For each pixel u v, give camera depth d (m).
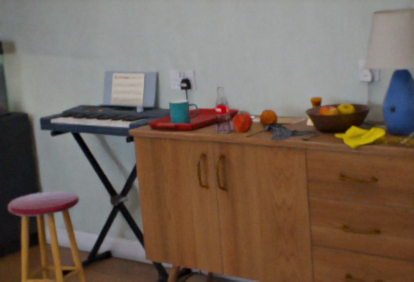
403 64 3.024
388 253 3.066
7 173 4.699
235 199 3.456
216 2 3.866
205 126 3.661
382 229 3.062
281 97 3.749
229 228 3.506
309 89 3.652
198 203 3.585
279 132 3.380
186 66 4.050
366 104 3.469
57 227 4.868
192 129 3.592
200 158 3.487
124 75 4.274
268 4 3.695
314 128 3.415
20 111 4.879
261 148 3.324
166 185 3.678
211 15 3.898
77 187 4.705
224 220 3.515
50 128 4.245
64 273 4.367
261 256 3.431
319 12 3.547
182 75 4.055
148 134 3.667
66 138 4.681
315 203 3.219
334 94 3.581
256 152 3.343
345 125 3.252
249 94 3.853
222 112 3.413
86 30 4.418
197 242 3.632
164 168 3.666
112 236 4.603
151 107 4.144
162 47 4.119
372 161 3.032
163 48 4.116
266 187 3.347
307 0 3.571
